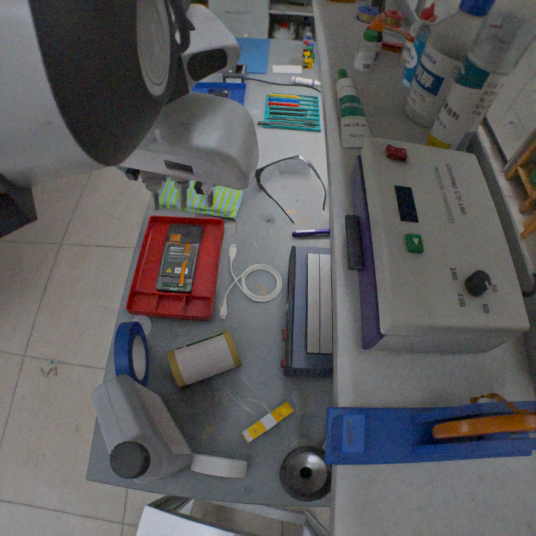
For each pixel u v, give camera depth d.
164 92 0.130
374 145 0.316
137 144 0.131
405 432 0.255
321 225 0.788
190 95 0.257
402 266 0.254
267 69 1.097
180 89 0.214
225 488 0.535
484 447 0.195
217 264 0.708
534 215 1.713
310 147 0.909
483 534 0.224
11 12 0.070
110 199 1.802
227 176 0.292
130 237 1.689
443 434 0.207
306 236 0.773
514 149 1.870
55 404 1.298
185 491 0.530
